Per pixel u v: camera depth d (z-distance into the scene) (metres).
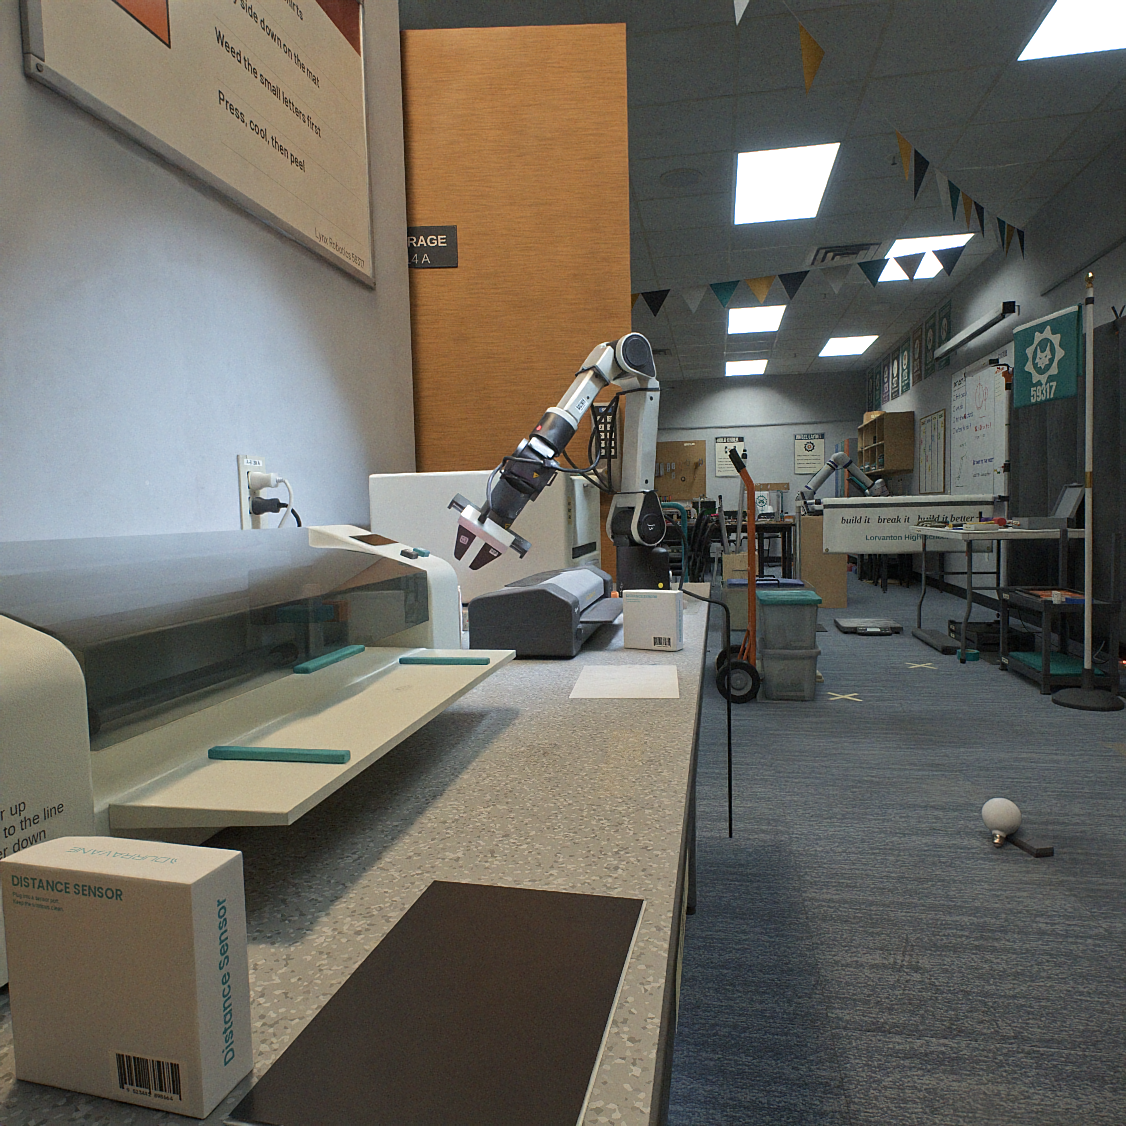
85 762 0.329
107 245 0.962
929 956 1.606
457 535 1.341
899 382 9.889
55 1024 0.240
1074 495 4.371
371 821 0.449
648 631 0.963
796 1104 1.219
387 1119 0.225
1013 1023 1.395
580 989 0.284
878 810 2.372
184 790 0.360
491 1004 0.277
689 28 3.335
